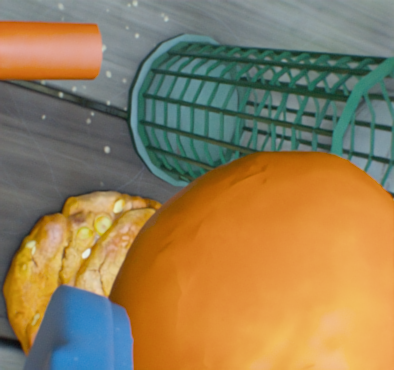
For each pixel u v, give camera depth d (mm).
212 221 150
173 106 527
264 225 146
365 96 434
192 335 142
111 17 512
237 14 546
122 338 142
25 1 489
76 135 511
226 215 149
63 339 139
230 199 152
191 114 463
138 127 518
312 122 579
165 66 522
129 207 516
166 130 488
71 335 139
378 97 428
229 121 545
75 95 511
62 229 498
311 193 149
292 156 159
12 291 493
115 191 526
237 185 153
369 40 591
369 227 147
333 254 143
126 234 506
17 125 496
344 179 153
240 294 142
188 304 144
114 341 141
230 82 438
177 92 527
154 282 149
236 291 142
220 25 542
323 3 572
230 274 143
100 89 514
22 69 426
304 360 139
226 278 143
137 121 519
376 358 142
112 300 160
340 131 355
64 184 512
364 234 146
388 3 593
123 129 523
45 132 503
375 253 145
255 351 139
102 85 514
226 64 537
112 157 522
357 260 143
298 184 151
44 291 496
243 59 446
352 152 452
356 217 147
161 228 156
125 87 521
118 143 523
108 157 521
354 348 140
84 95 512
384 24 594
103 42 511
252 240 145
